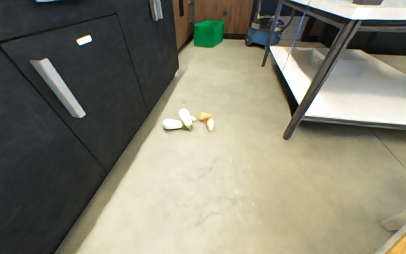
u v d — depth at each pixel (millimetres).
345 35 602
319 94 1028
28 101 421
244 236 648
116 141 803
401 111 884
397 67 1886
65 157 543
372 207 725
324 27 2547
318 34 2623
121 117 820
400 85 1103
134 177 852
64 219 567
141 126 1158
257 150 979
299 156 942
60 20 476
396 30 567
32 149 444
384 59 2082
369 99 977
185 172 871
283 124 1155
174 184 820
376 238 638
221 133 1094
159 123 1180
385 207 725
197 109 1306
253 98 1419
